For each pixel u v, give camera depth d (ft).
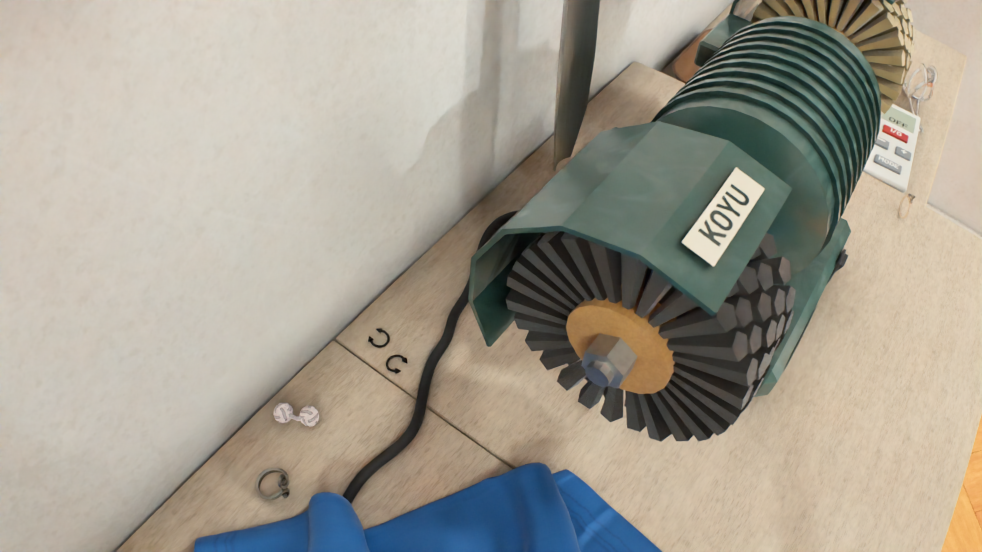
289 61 0.948
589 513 1.217
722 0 2.612
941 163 5.151
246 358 1.237
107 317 0.900
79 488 1.007
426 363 1.401
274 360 1.319
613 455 1.299
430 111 1.323
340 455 1.293
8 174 0.664
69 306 0.831
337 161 1.166
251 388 1.300
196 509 1.216
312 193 1.155
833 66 1.119
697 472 1.276
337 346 1.444
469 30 1.282
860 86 1.141
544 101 1.727
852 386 1.388
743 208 0.806
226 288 1.092
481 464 1.287
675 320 0.871
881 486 1.244
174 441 1.171
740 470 1.276
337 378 1.397
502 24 1.367
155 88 0.781
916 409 1.349
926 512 1.204
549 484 1.184
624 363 0.923
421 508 1.224
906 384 1.388
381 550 1.175
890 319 1.497
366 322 1.482
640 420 1.064
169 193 0.889
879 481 1.251
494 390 1.385
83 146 0.735
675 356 0.901
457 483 1.263
